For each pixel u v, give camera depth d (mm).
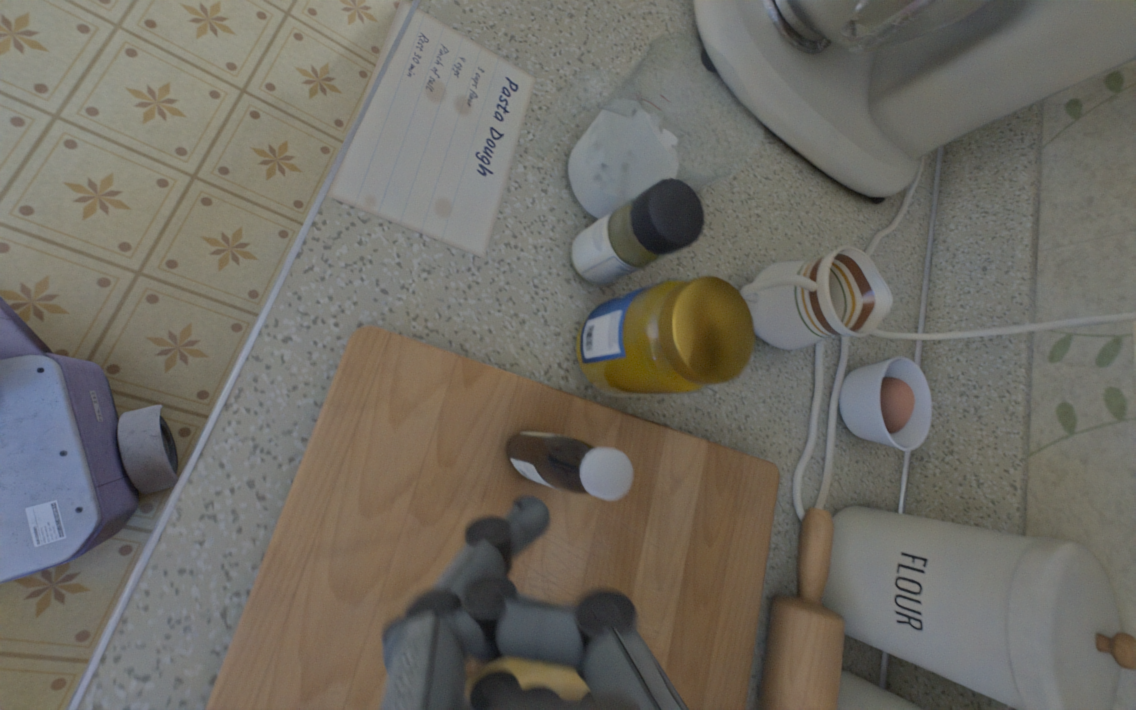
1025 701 322
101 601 891
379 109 315
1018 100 453
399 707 107
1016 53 417
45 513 693
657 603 352
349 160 303
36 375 703
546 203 365
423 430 290
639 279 397
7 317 700
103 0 984
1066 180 526
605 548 338
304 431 277
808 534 415
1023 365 480
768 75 447
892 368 492
